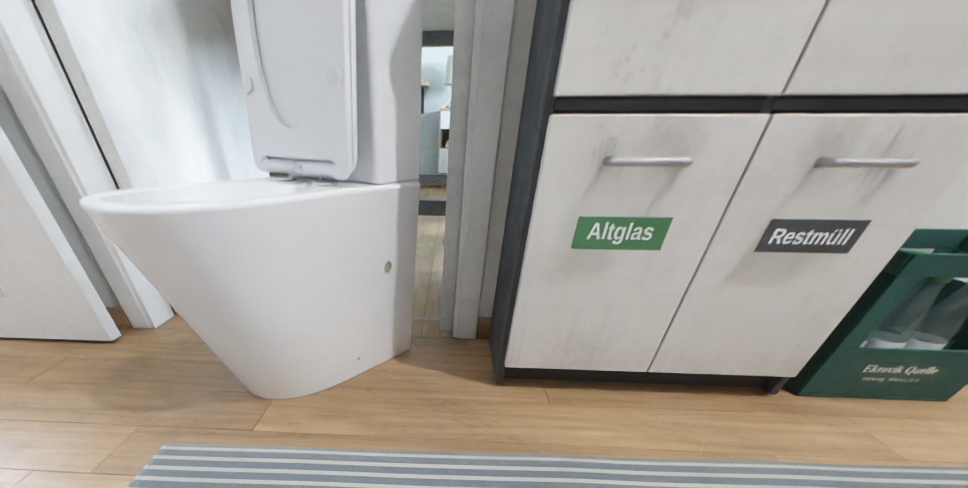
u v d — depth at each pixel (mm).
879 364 730
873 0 424
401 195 679
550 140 526
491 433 694
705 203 563
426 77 3315
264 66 618
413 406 762
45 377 850
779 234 583
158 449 659
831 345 726
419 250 1753
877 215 558
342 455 640
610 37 457
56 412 745
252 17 586
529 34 634
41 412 745
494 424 715
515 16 622
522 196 633
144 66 918
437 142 3615
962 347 752
